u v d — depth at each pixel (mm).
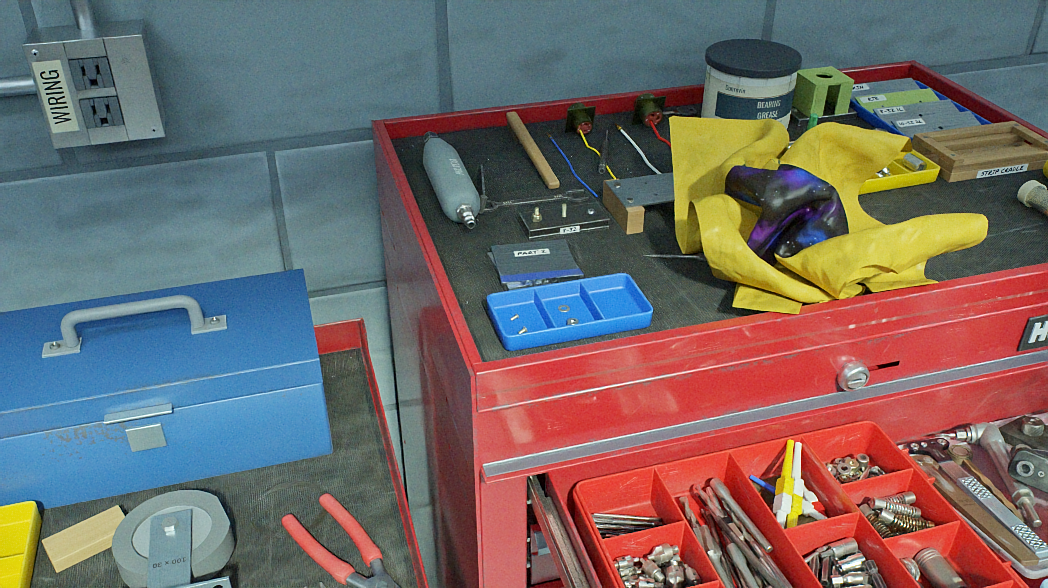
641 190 859
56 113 896
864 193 907
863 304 717
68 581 837
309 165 1055
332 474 948
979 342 780
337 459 966
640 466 736
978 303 753
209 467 936
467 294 762
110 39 874
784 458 751
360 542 857
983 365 795
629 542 681
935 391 791
